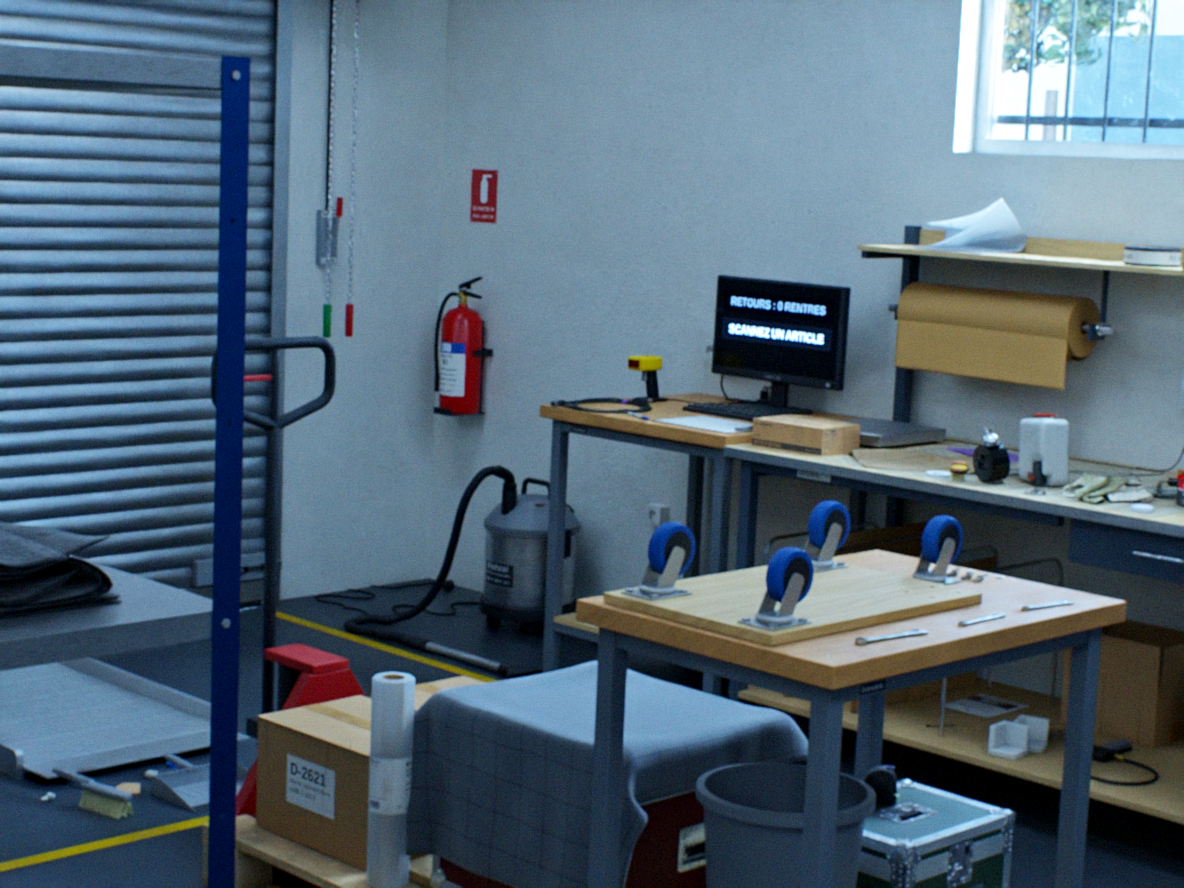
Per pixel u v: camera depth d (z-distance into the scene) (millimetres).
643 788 4041
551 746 4139
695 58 7114
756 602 3739
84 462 7079
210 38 7216
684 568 3799
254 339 5087
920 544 6316
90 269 7006
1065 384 6155
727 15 6998
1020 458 5575
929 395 6509
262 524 7633
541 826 4175
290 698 5027
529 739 4185
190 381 7344
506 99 7803
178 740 5824
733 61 6993
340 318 7835
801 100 6796
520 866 4224
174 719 6029
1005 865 4110
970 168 6344
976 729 5813
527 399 7829
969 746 5639
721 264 7091
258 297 7494
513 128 7786
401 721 4369
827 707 3425
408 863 4443
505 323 7889
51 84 2648
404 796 4399
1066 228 6118
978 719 5919
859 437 6118
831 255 6749
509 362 7887
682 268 7221
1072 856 4027
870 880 3934
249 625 7375
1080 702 3991
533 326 7779
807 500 6889
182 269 7261
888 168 6564
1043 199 6167
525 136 7742
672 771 4093
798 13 6781
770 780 3954
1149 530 5067
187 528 7414
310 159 7646
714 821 3749
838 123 6694
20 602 2524
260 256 7477
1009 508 5408
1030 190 6197
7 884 4755
